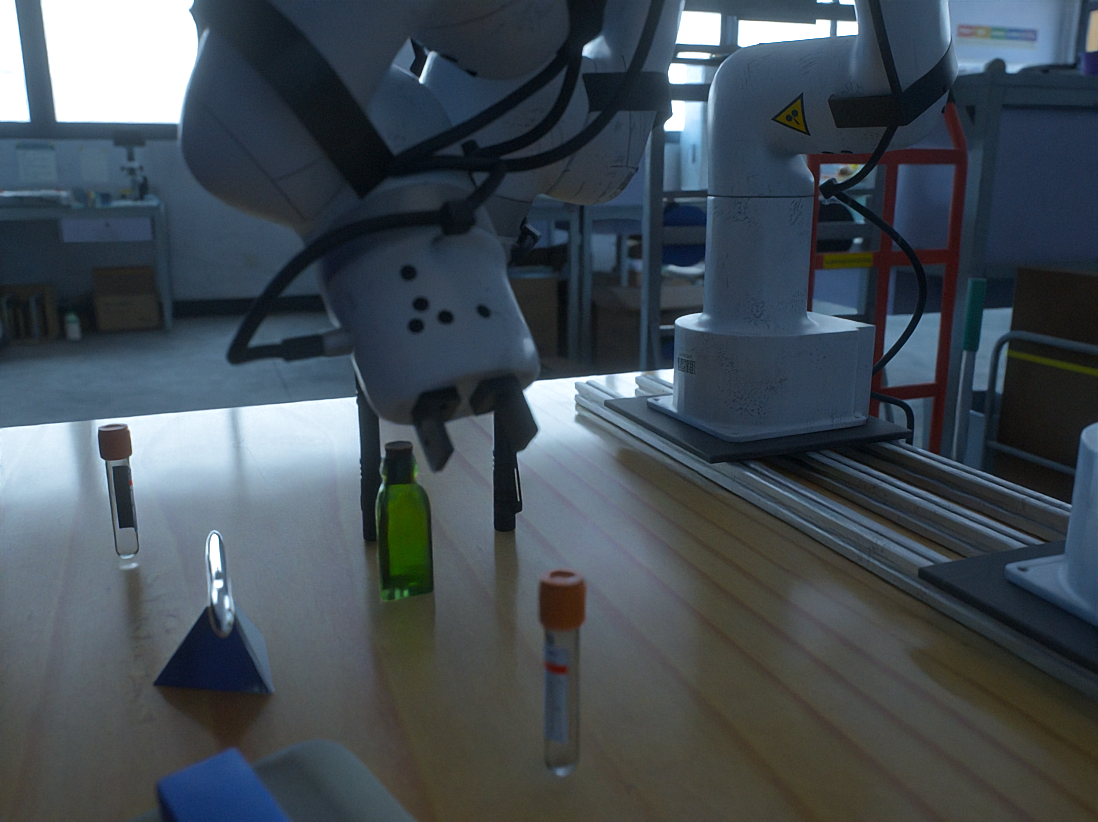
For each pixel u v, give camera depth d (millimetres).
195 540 578
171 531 593
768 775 354
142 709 398
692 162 7140
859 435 706
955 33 8024
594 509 630
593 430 818
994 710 397
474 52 378
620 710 397
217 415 870
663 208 2301
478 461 733
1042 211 2256
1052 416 2041
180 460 736
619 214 4446
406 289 363
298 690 413
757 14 2151
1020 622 418
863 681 419
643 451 758
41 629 467
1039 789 346
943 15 589
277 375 4573
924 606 490
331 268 371
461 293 369
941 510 569
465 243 375
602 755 367
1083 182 2281
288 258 6514
